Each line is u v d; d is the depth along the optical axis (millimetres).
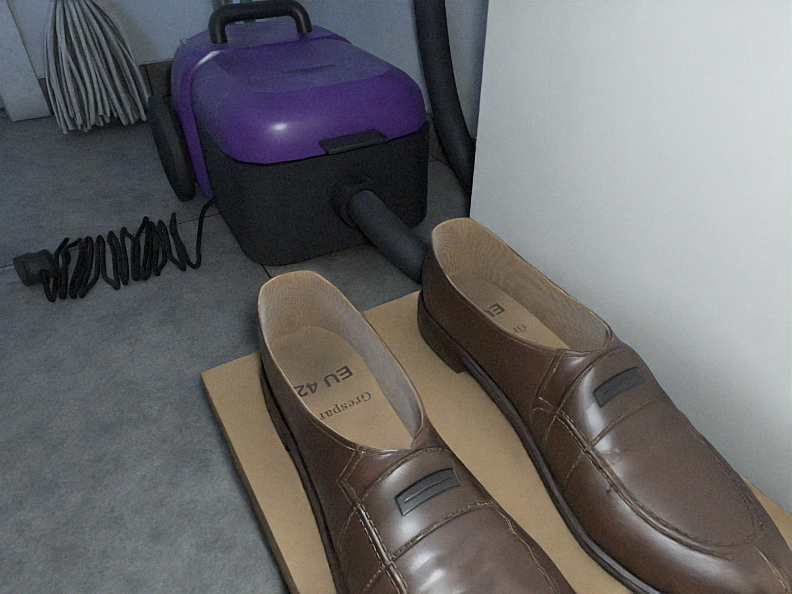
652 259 354
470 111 841
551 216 425
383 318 447
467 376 397
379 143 599
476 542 250
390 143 639
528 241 460
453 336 387
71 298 655
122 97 1034
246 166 586
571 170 392
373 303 645
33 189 875
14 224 790
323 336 387
